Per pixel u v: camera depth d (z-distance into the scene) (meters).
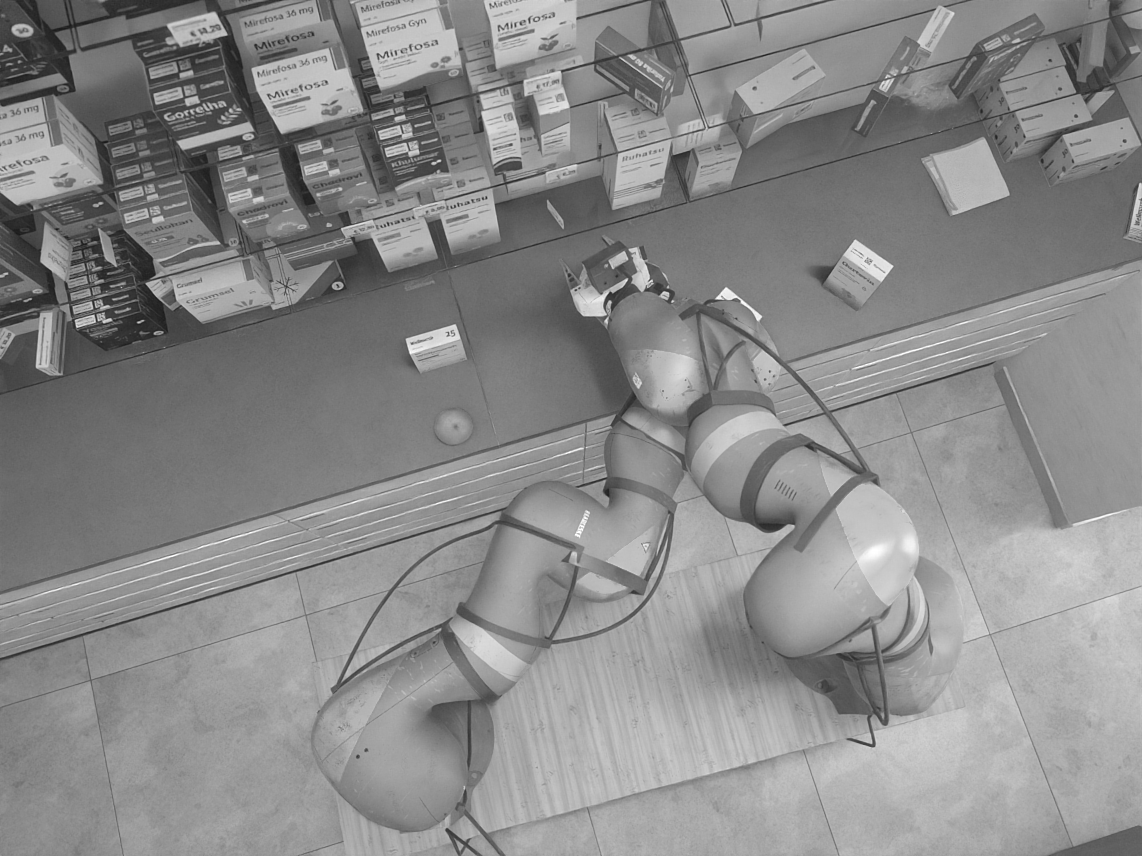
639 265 1.486
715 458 1.214
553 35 1.135
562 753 1.785
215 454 1.836
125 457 1.834
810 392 1.185
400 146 1.291
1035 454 2.748
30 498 1.815
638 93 1.401
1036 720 2.631
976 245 1.942
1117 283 2.171
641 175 1.547
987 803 2.583
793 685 1.815
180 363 1.877
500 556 1.420
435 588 2.701
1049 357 2.557
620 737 1.792
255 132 1.130
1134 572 2.724
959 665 2.663
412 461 1.836
